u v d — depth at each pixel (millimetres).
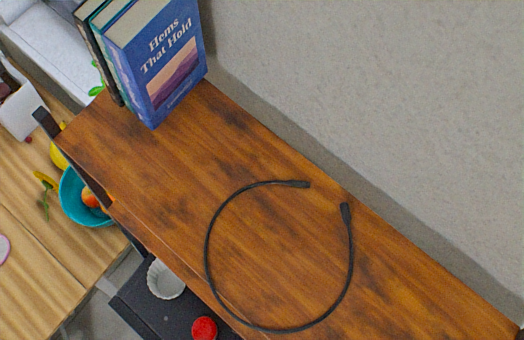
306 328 681
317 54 648
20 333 1694
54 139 786
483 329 687
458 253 764
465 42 470
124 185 759
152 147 783
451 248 768
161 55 693
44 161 1927
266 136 792
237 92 903
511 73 459
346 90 661
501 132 521
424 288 706
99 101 812
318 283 707
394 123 639
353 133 726
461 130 561
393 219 833
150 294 1351
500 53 452
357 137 727
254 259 719
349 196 756
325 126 769
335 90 679
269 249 725
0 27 1911
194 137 790
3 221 1837
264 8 657
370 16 533
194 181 762
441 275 714
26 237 1816
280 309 694
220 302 696
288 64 715
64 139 786
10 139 1960
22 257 1789
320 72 673
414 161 669
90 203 1806
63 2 1883
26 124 1926
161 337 1311
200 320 1268
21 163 1923
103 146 782
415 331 685
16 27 1912
